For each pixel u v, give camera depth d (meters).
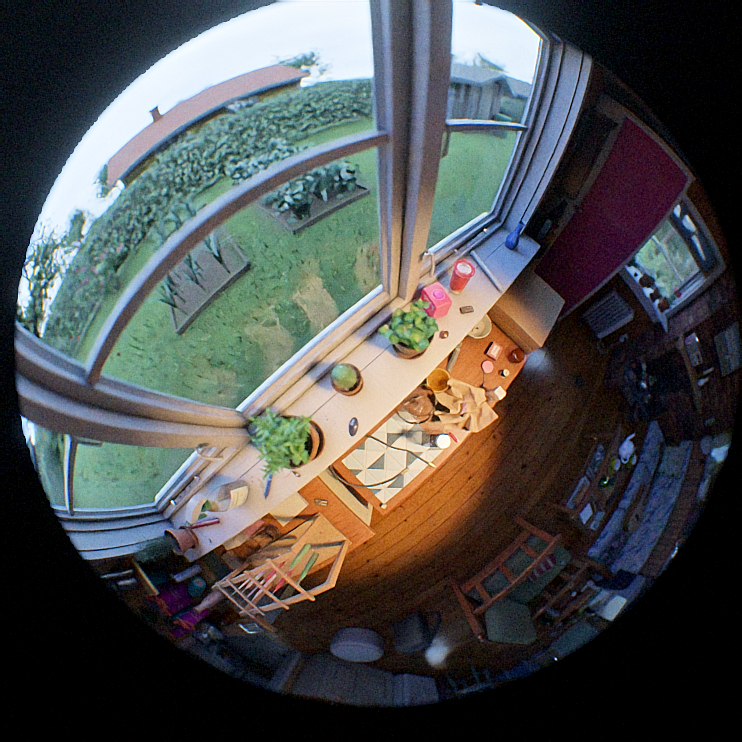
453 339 0.649
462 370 0.852
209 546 0.407
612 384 1.366
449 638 0.645
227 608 0.306
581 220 0.898
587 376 1.514
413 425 0.785
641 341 1.100
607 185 0.552
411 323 0.527
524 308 0.808
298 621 0.786
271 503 0.493
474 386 0.827
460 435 0.765
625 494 0.771
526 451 1.353
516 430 1.418
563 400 1.462
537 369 1.572
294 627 0.734
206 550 0.397
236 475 0.519
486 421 0.729
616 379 1.301
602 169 0.502
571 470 1.238
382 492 0.701
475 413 0.783
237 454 0.543
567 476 1.225
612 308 1.243
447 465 1.369
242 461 0.536
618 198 0.542
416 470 0.726
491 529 1.154
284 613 0.820
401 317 0.527
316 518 0.593
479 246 0.783
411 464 0.735
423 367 0.623
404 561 1.106
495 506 1.224
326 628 0.768
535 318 0.791
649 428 0.941
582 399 1.445
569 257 1.180
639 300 1.022
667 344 0.705
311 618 0.823
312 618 0.824
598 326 1.493
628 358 1.227
